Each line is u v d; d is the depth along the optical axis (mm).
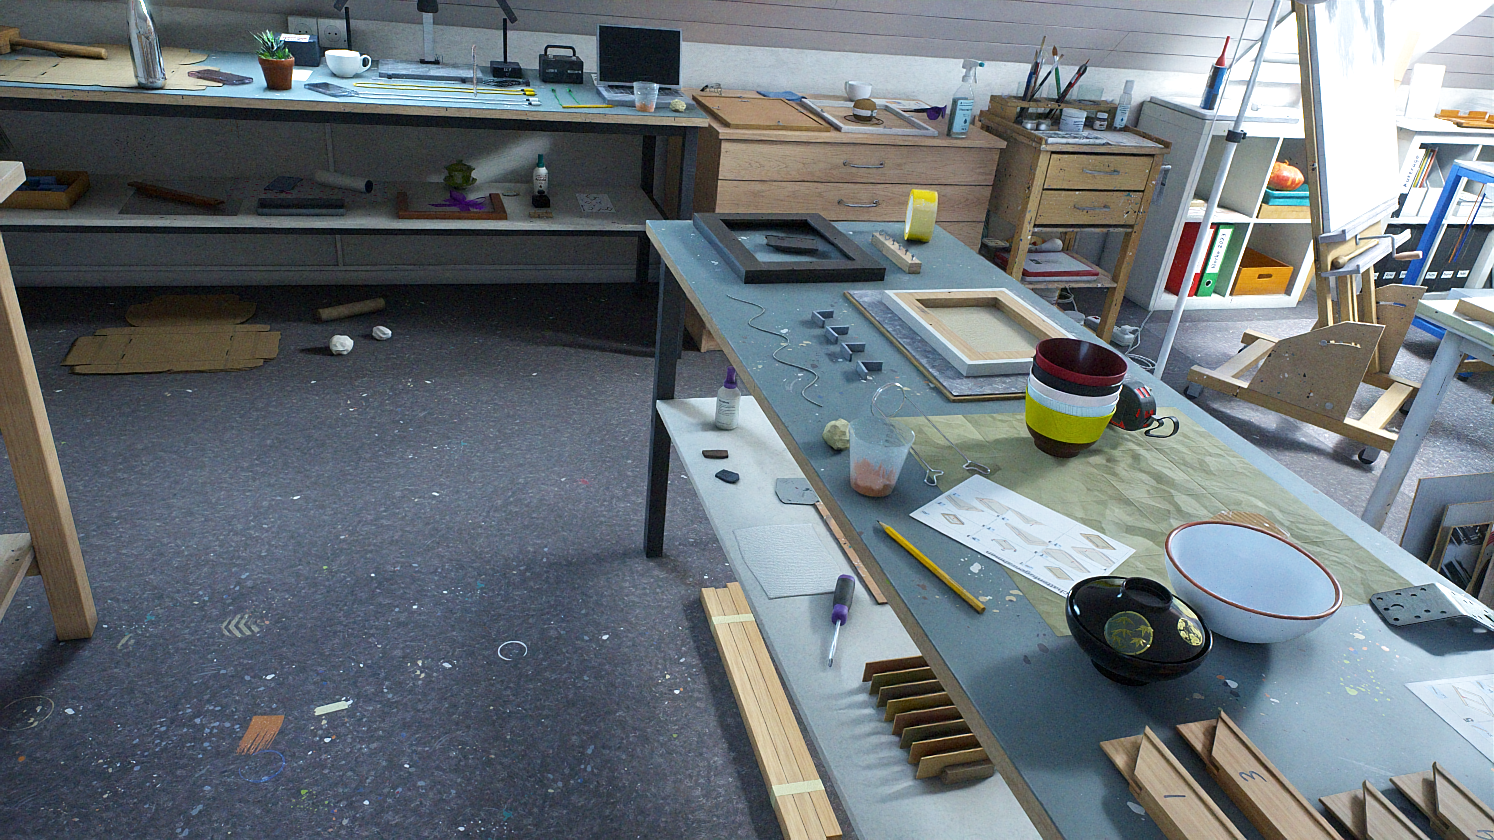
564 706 1955
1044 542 1148
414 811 1709
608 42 3134
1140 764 835
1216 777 850
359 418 2849
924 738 1363
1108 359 1329
